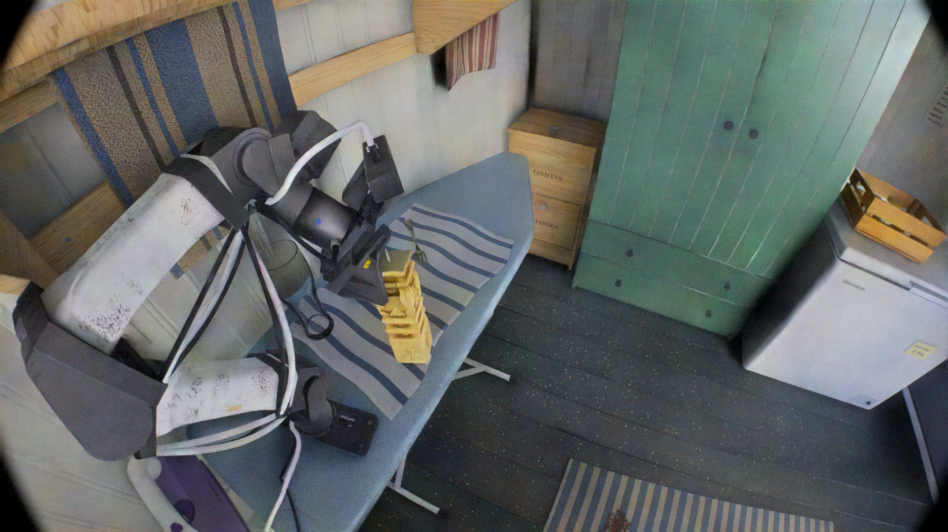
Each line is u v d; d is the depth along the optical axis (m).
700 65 0.873
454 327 0.629
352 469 0.446
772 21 0.669
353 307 0.662
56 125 0.226
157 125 0.286
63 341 0.126
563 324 1.673
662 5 0.809
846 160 0.768
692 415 1.290
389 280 0.433
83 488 0.304
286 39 0.492
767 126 0.872
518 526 1.042
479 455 1.242
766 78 0.783
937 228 0.646
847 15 0.531
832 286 0.912
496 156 1.073
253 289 0.614
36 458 0.240
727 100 0.896
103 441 0.153
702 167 1.086
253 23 0.337
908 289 0.733
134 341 0.391
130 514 0.382
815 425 1.142
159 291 0.425
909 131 0.800
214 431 0.465
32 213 0.225
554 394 1.422
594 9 1.251
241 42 0.336
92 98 0.205
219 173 0.236
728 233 1.186
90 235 0.293
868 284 0.818
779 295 1.227
